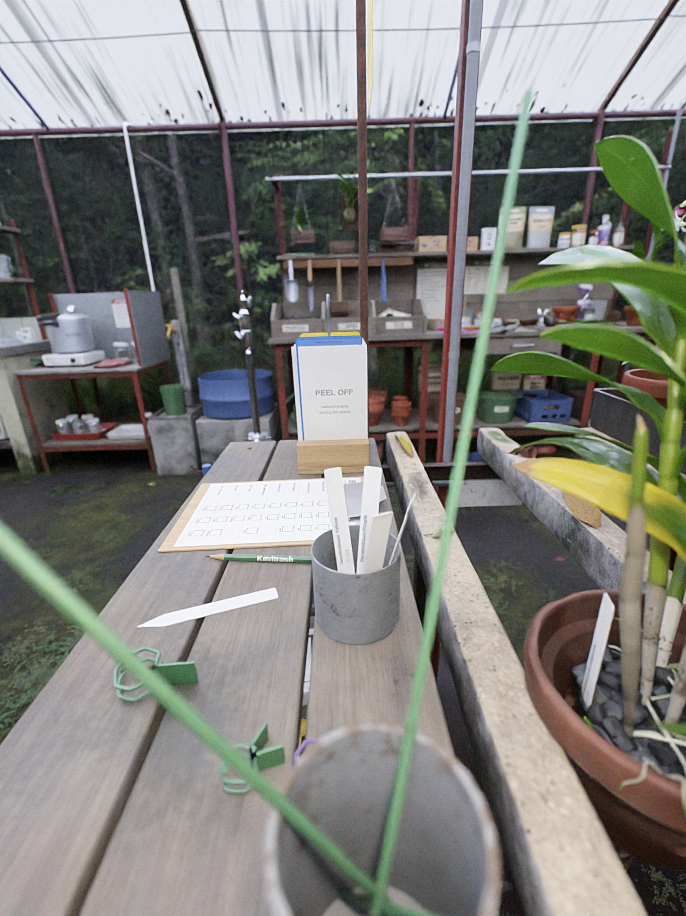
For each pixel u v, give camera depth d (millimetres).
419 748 161
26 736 283
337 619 343
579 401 2848
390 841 156
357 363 649
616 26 2228
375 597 334
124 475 2838
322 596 346
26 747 275
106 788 251
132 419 3406
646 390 734
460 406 2740
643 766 223
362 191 749
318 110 2662
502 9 2126
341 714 291
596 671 284
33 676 1308
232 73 2415
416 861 186
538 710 281
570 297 2977
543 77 2491
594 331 214
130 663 117
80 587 1721
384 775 174
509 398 2710
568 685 342
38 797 247
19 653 1400
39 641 1449
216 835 227
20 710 1202
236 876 211
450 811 158
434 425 2790
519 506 2267
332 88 2518
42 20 2115
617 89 2534
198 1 2061
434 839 172
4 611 1598
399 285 2937
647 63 2430
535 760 259
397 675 320
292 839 155
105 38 2148
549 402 2718
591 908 196
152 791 248
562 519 568
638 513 204
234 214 2854
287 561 458
